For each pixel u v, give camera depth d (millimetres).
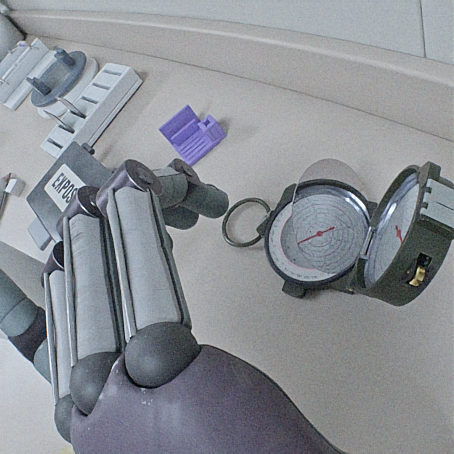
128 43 404
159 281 92
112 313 100
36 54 515
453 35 170
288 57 254
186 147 305
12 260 260
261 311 224
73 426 88
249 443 73
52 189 294
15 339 127
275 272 231
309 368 198
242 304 231
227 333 226
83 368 87
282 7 236
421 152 224
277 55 260
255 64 288
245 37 266
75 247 115
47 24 517
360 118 254
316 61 239
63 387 102
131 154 337
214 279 246
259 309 225
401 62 198
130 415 76
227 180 278
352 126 254
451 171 211
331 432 178
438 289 187
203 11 294
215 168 288
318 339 203
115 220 105
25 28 614
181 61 365
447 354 172
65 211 127
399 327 188
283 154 267
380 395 177
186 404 74
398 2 176
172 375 78
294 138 270
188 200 153
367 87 228
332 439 176
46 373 125
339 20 215
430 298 187
